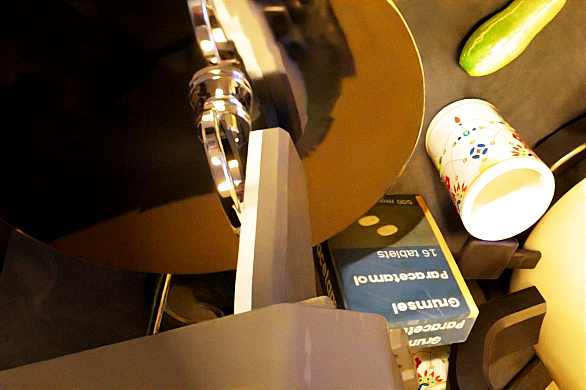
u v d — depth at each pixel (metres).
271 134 0.140
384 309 0.212
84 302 0.232
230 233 0.165
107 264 0.151
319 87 0.154
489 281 0.319
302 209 0.141
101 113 0.132
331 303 0.116
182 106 0.142
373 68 0.156
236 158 0.139
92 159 0.136
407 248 0.247
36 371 0.084
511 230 0.249
